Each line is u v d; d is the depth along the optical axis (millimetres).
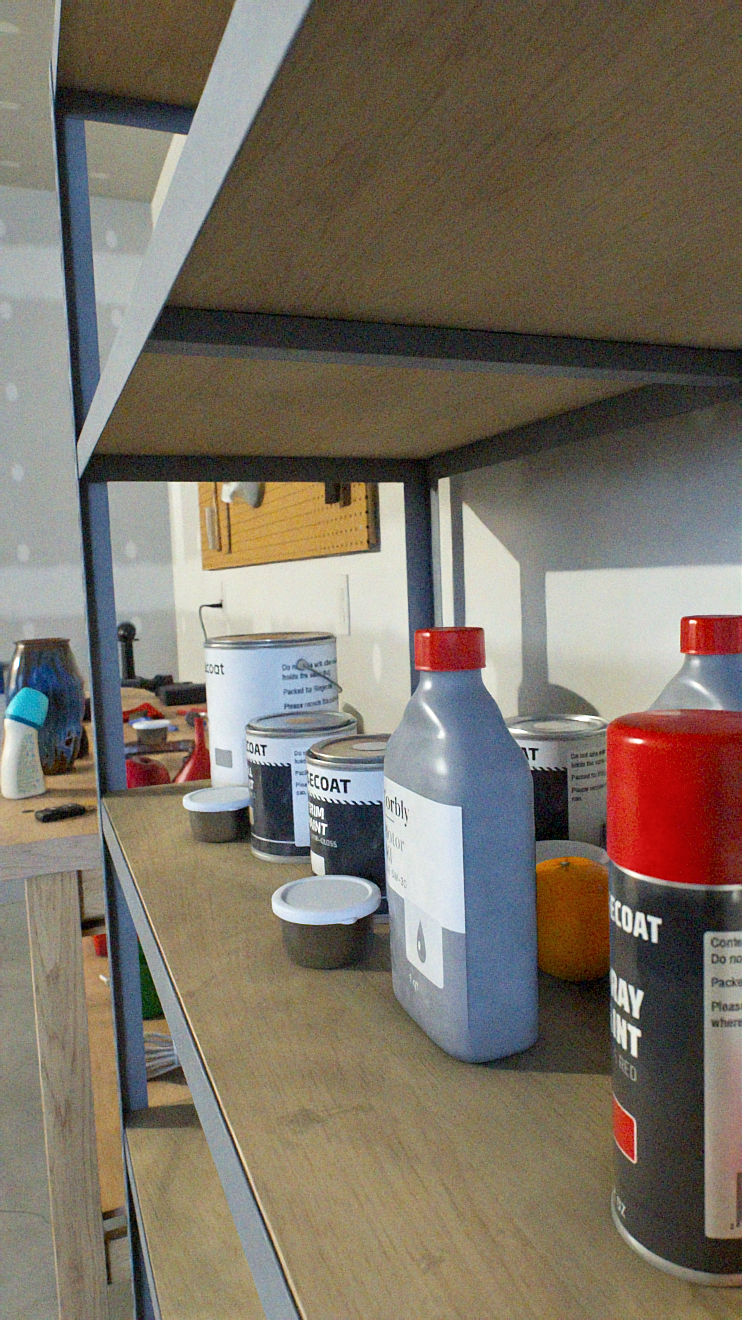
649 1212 318
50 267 3336
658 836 301
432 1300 306
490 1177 368
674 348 656
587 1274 315
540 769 726
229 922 659
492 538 1144
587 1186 360
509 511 1100
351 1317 301
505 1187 362
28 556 3374
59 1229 1264
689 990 301
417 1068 453
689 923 299
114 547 3492
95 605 1086
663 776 299
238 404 808
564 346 620
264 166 348
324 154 340
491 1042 449
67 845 1200
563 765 722
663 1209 313
